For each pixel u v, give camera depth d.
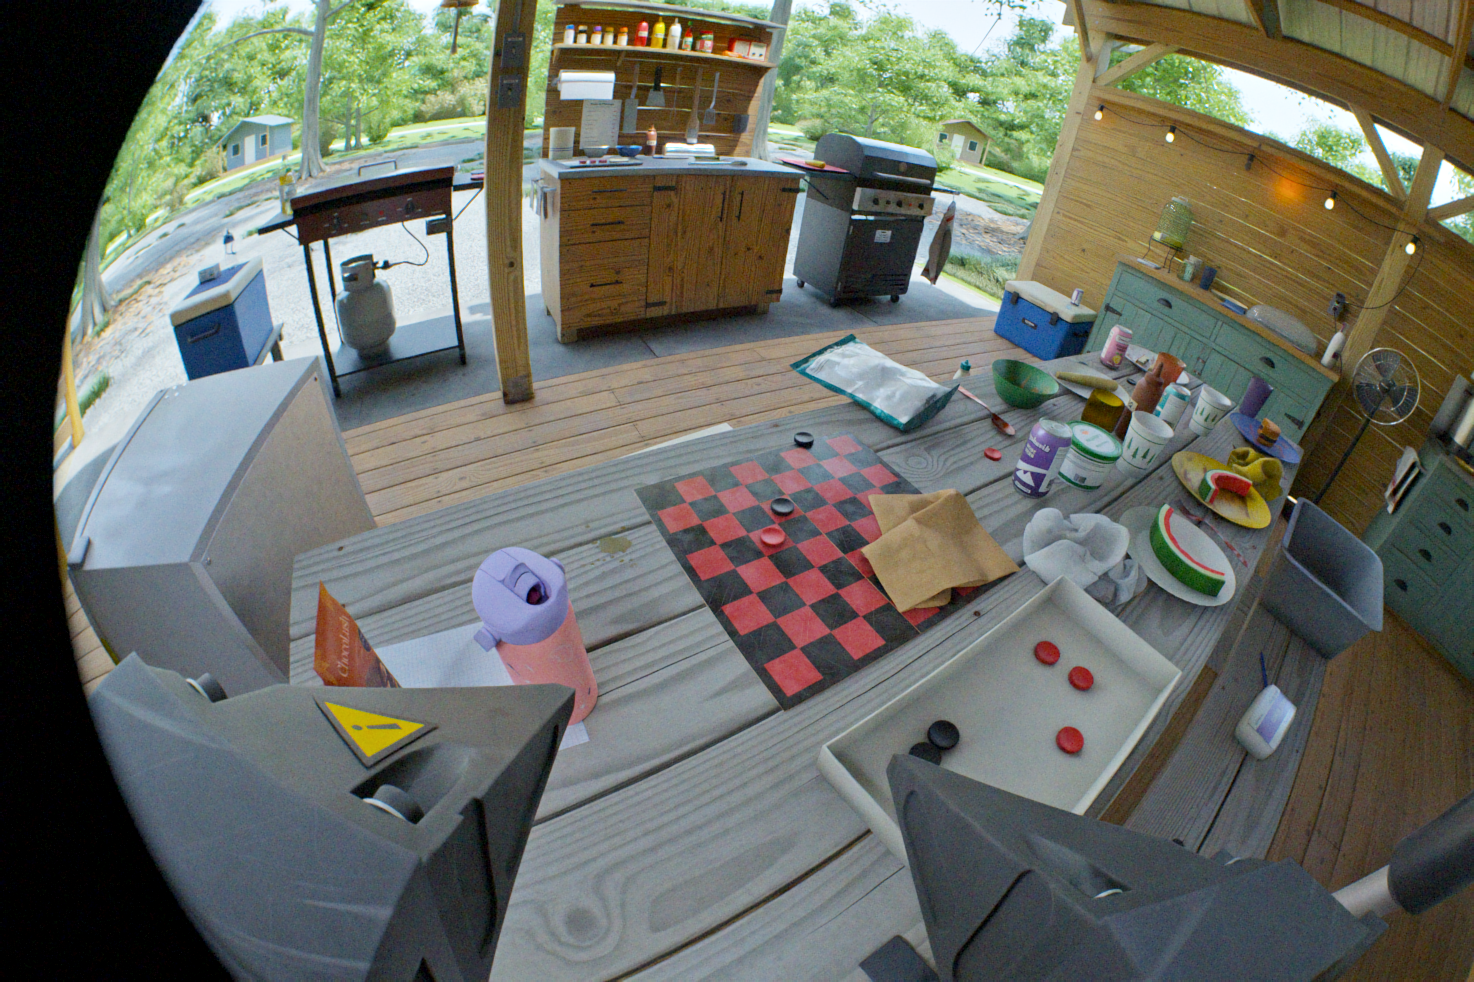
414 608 0.436
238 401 0.434
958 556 0.671
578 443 1.867
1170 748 1.306
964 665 0.556
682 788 0.390
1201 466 1.076
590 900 0.289
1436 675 1.692
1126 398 1.271
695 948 0.283
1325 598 1.054
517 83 1.236
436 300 2.631
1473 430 1.620
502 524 0.564
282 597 0.432
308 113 6.262
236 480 0.355
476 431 1.777
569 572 0.540
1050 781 0.455
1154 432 0.975
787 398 2.434
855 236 3.200
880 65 19.003
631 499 0.655
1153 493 0.948
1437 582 1.751
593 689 0.419
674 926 0.293
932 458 0.878
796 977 0.280
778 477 0.751
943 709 0.507
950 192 3.521
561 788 0.355
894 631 0.578
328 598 0.239
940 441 0.926
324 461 0.598
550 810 0.338
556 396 2.077
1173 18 2.353
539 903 0.272
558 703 0.075
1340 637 1.033
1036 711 0.522
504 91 1.224
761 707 0.473
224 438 0.377
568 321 2.328
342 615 0.246
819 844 0.377
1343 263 2.215
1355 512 2.496
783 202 2.724
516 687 0.074
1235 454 1.152
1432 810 1.054
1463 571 1.624
